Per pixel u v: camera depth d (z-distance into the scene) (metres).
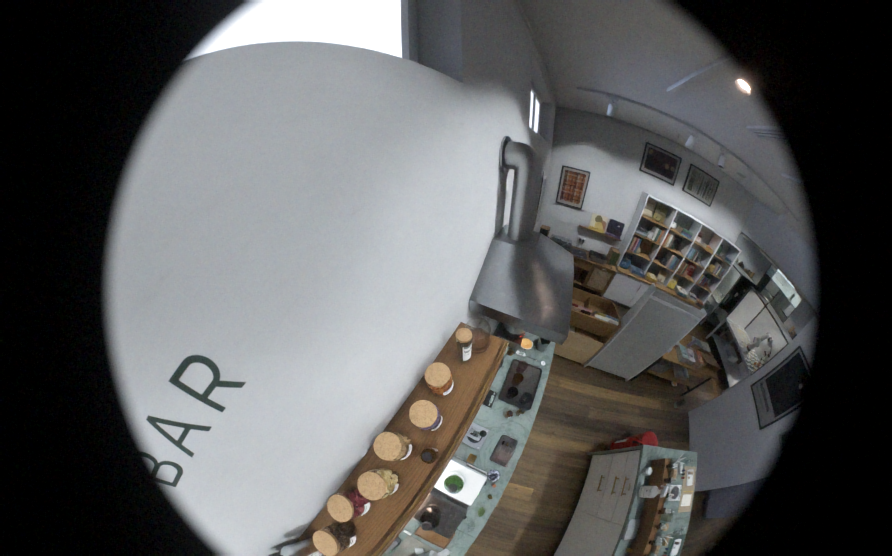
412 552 0.378
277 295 0.157
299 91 0.079
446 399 0.564
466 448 0.936
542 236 0.888
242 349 0.118
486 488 0.730
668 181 1.473
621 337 1.554
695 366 1.072
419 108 0.227
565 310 0.713
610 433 1.411
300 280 0.182
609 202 2.338
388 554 0.341
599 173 2.151
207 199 0.055
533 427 1.668
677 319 1.041
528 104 0.701
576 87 0.976
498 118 0.480
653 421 1.313
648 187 1.770
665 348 1.256
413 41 0.193
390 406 0.481
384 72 0.139
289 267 0.164
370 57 0.108
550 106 1.437
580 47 0.379
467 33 0.178
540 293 0.720
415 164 0.286
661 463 0.472
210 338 0.080
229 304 0.101
